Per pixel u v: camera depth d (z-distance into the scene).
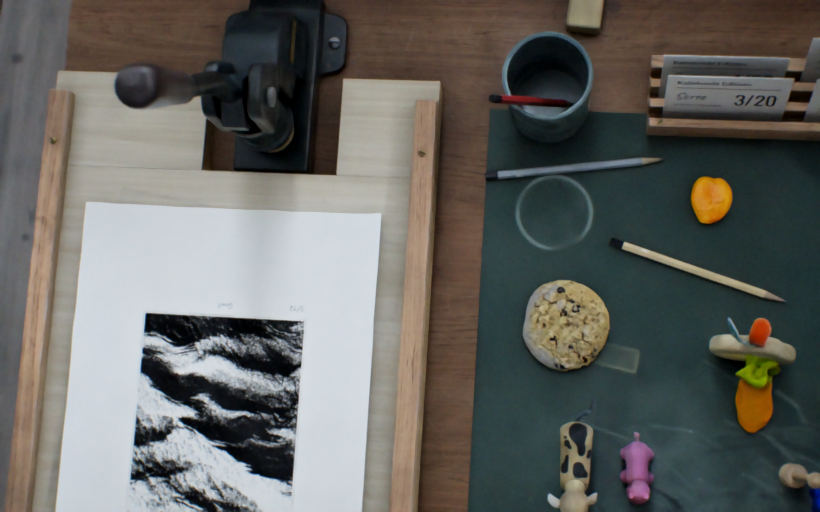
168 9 1.211
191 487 1.109
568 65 1.121
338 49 1.173
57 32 2.037
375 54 1.179
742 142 1.123
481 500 1.105
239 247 1.135
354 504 1.083
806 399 1.084
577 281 1.123
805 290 1.097
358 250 1.117
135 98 0.787
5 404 1.956
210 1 1.207
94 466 1.121
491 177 1.140
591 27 1.135
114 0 1.220
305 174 1.139
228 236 1.138
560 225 1.133
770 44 1.133
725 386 1.094
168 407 1.122
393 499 1.070
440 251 1.143
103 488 1.117
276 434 1.107
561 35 1.057
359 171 1.133
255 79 1.006
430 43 1.174
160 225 1.148
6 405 1.955
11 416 1.952
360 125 1.139
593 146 1.139
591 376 1.109
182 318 1.133
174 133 1.160
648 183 1.128
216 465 1.109
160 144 1.160
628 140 1.136
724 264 1.109
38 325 1.133
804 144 1.116
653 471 1.091
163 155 1.159
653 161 1.125
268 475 1.102
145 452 1.119
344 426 1.096
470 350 1.127
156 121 1.164
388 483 1.089
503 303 1.129
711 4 1.146
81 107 1.176
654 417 1.097
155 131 1.163
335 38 1.173
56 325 1.147
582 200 1.133
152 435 1.120
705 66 1.069
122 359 1.133
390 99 1.139
